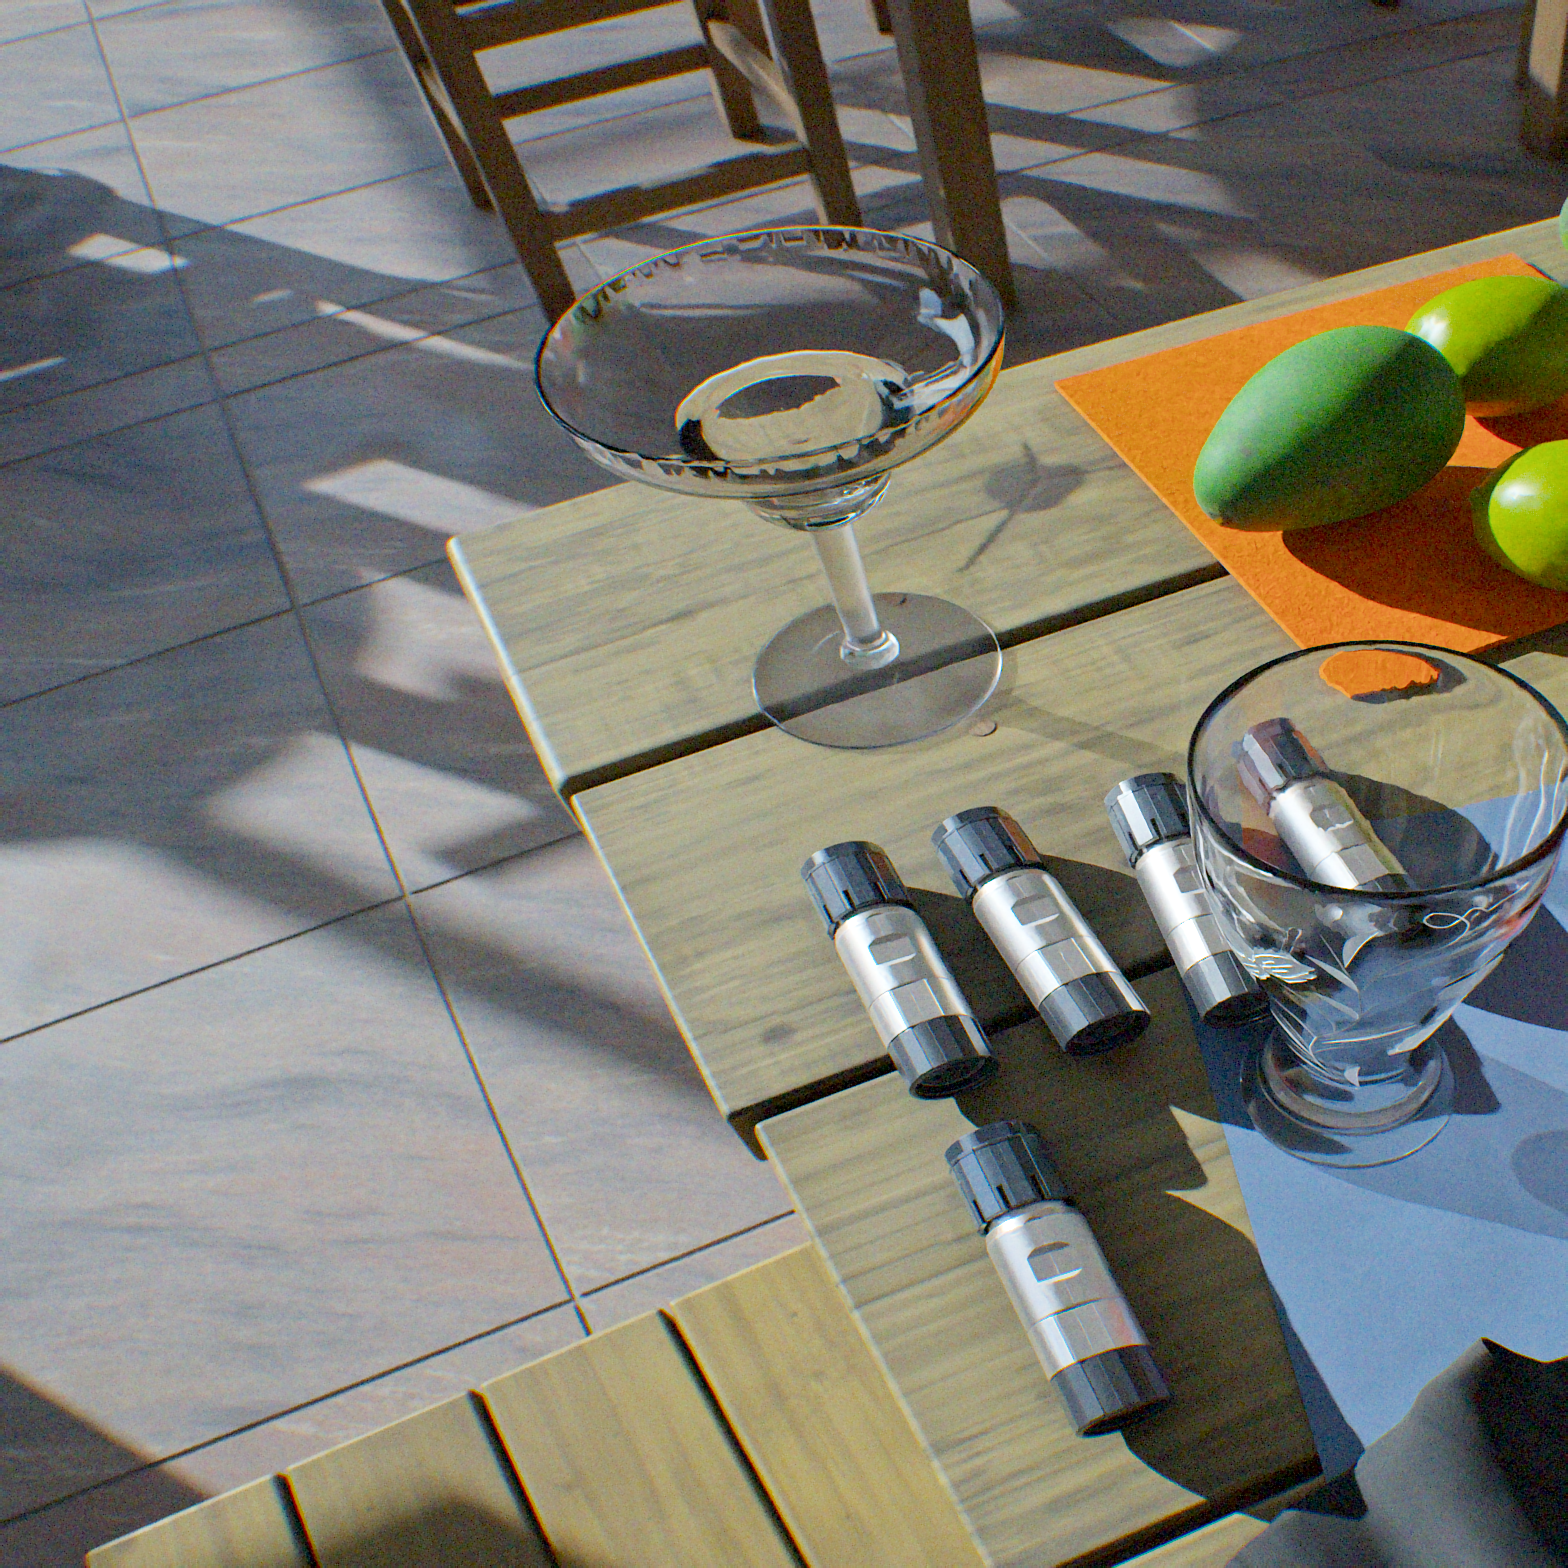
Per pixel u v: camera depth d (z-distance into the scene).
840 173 1.968
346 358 1.952
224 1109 1.296
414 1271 1.203
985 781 0.536
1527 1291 0.419
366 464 1.818
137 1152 1.272
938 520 0.617
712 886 0.513
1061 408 0.657
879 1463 0.690
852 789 0.535
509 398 1.883
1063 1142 0.453
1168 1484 0.392
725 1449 0.696
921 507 0.622
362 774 1.523
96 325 2.031
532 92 2.076
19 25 2.649
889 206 2.117
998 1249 0.413
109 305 2.060
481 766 1.521
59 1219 1.236
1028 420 0.653
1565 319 0.596
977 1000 0.483
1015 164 2.168
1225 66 2.327
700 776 0.541
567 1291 1.190
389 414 1.875
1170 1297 0.423
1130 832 0.496
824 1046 0.475
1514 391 0.603
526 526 0.625
